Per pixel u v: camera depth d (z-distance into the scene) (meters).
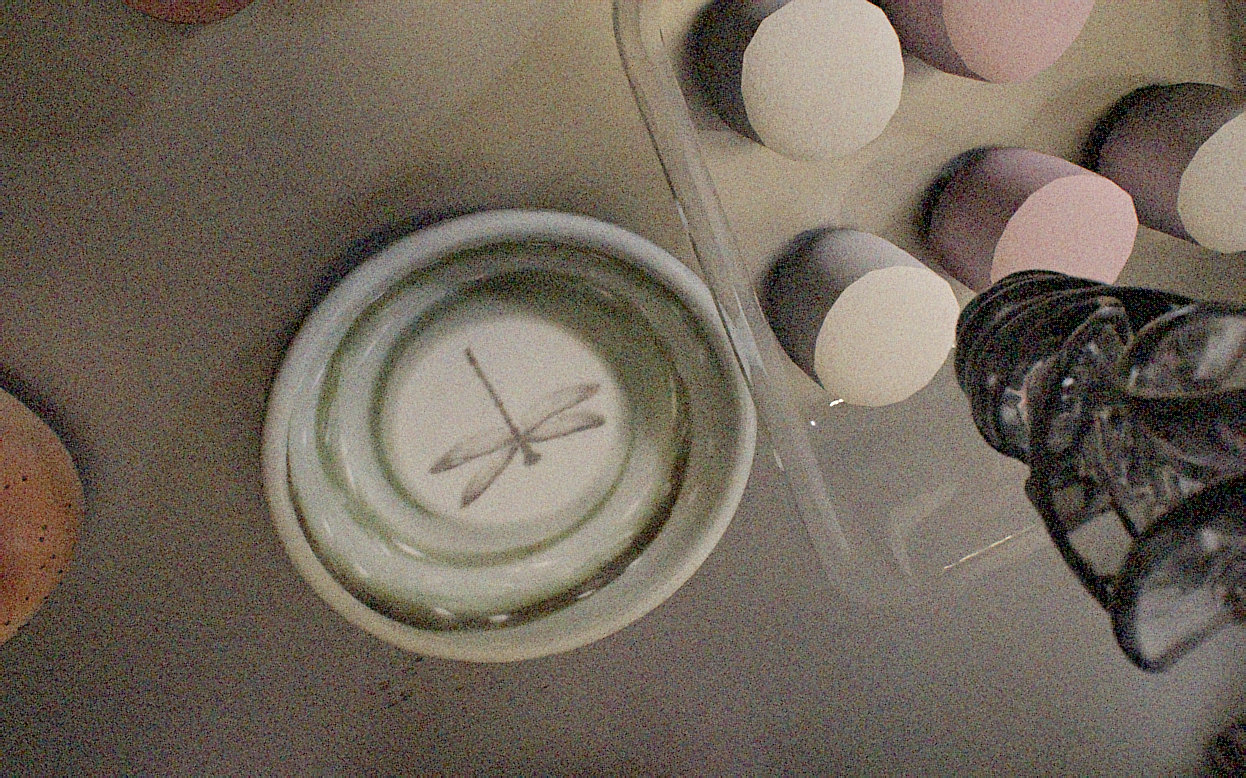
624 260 0.215
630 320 0.232
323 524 0.227
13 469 0.197
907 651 0.298
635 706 0.284
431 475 0.237
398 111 0.216
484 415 0.235
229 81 0.207
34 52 0.199
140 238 0.214
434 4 0.210
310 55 0.209
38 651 0.242
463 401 0.233
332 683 0.262
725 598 0.278
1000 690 0.310
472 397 0.233
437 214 0.225
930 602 0.293
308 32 0.207
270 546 0.245
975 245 0.226
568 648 0.244
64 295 0.215
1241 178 0.224
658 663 0.281
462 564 0.245
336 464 0.228
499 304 0.226
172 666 0.251
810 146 0.201
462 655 0.239
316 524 0.225
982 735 0.315
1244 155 0.222
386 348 0.223
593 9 0.217
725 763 0.298
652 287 0.223
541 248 0.216
